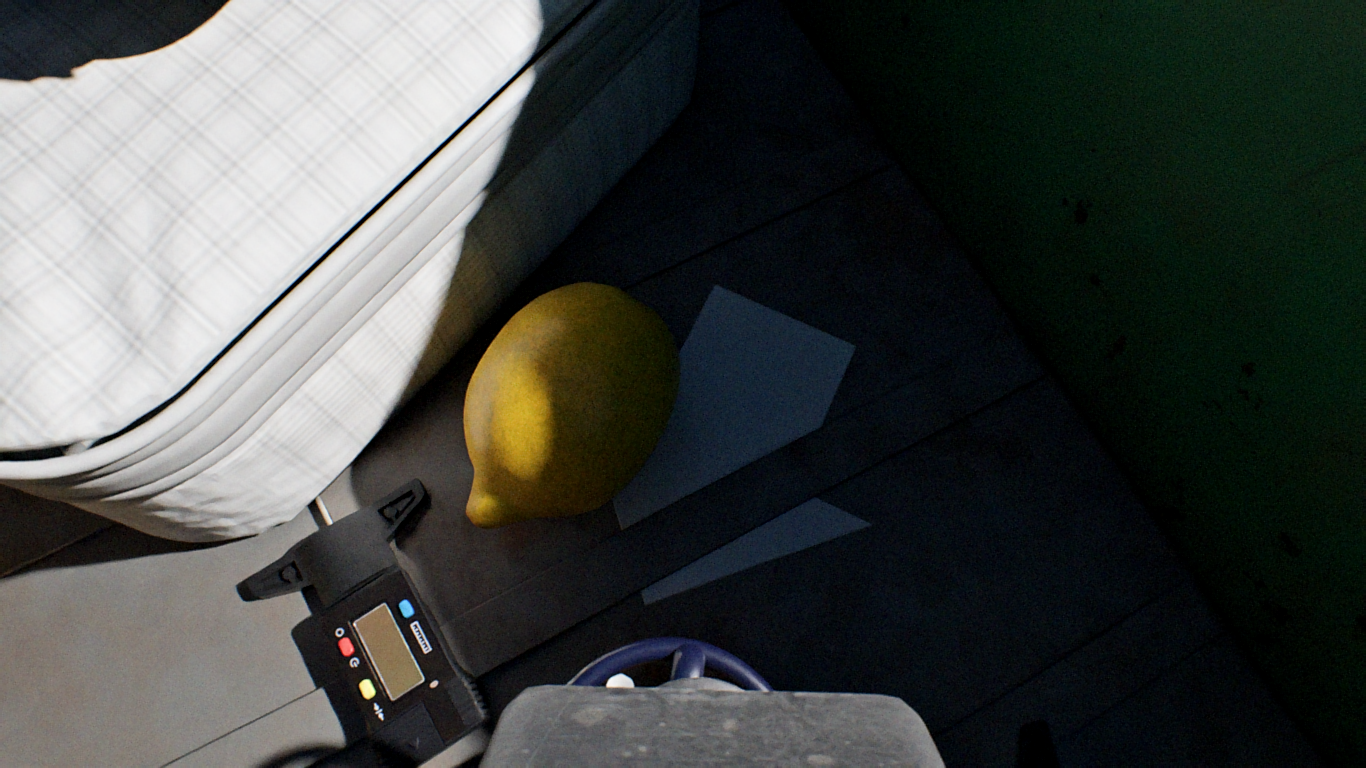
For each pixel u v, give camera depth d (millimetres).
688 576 332
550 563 334
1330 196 214
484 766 55
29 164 239
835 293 379
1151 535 341
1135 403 322
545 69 283
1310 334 237
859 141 405
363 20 262
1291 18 204
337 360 289
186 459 255
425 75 264
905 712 62
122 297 236
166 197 240
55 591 327
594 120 334
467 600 328
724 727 59
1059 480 349
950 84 341
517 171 308
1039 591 333
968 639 326
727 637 325
